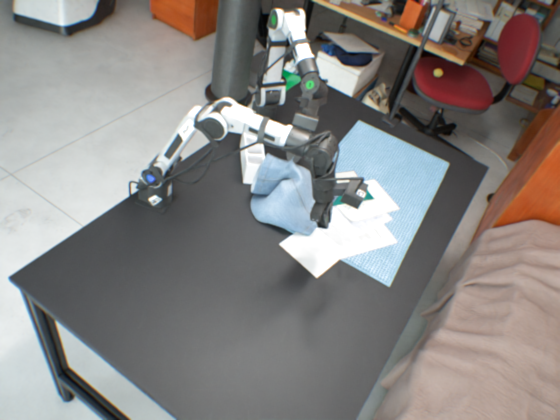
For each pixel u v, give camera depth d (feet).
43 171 7.581
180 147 3.796
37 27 10.151
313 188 3.629
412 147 5.891
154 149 8.466
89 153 8.072
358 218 4.788
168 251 4.061
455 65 9.289
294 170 4.412
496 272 5.588
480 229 7.894
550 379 4.572
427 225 4.941
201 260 4.062
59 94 9.036
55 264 3.758
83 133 8.397
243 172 4.867
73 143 8.168
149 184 4.076
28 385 5.298
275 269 4.149
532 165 6.519
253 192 4.592
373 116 6.238
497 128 11.397
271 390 3.383
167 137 8.769
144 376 3.278
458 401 4.381
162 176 3.975
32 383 5.320
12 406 5.119
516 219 6.411
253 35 8.902
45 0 9.867
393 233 4.746
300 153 3.421
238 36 8.736
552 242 5.792
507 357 4.666
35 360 5.502
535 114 9.956
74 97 9.061
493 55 13.267
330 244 4.466
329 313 3.938
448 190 5.432
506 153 10.682
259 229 4.443
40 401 5.207
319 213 3.573
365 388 3.534
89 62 9.986
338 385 3.509
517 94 10.022
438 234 4.877
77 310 3.522
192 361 3.419
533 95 10.129
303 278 4.140
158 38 11.254
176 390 3.253
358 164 5.432
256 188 4.530
